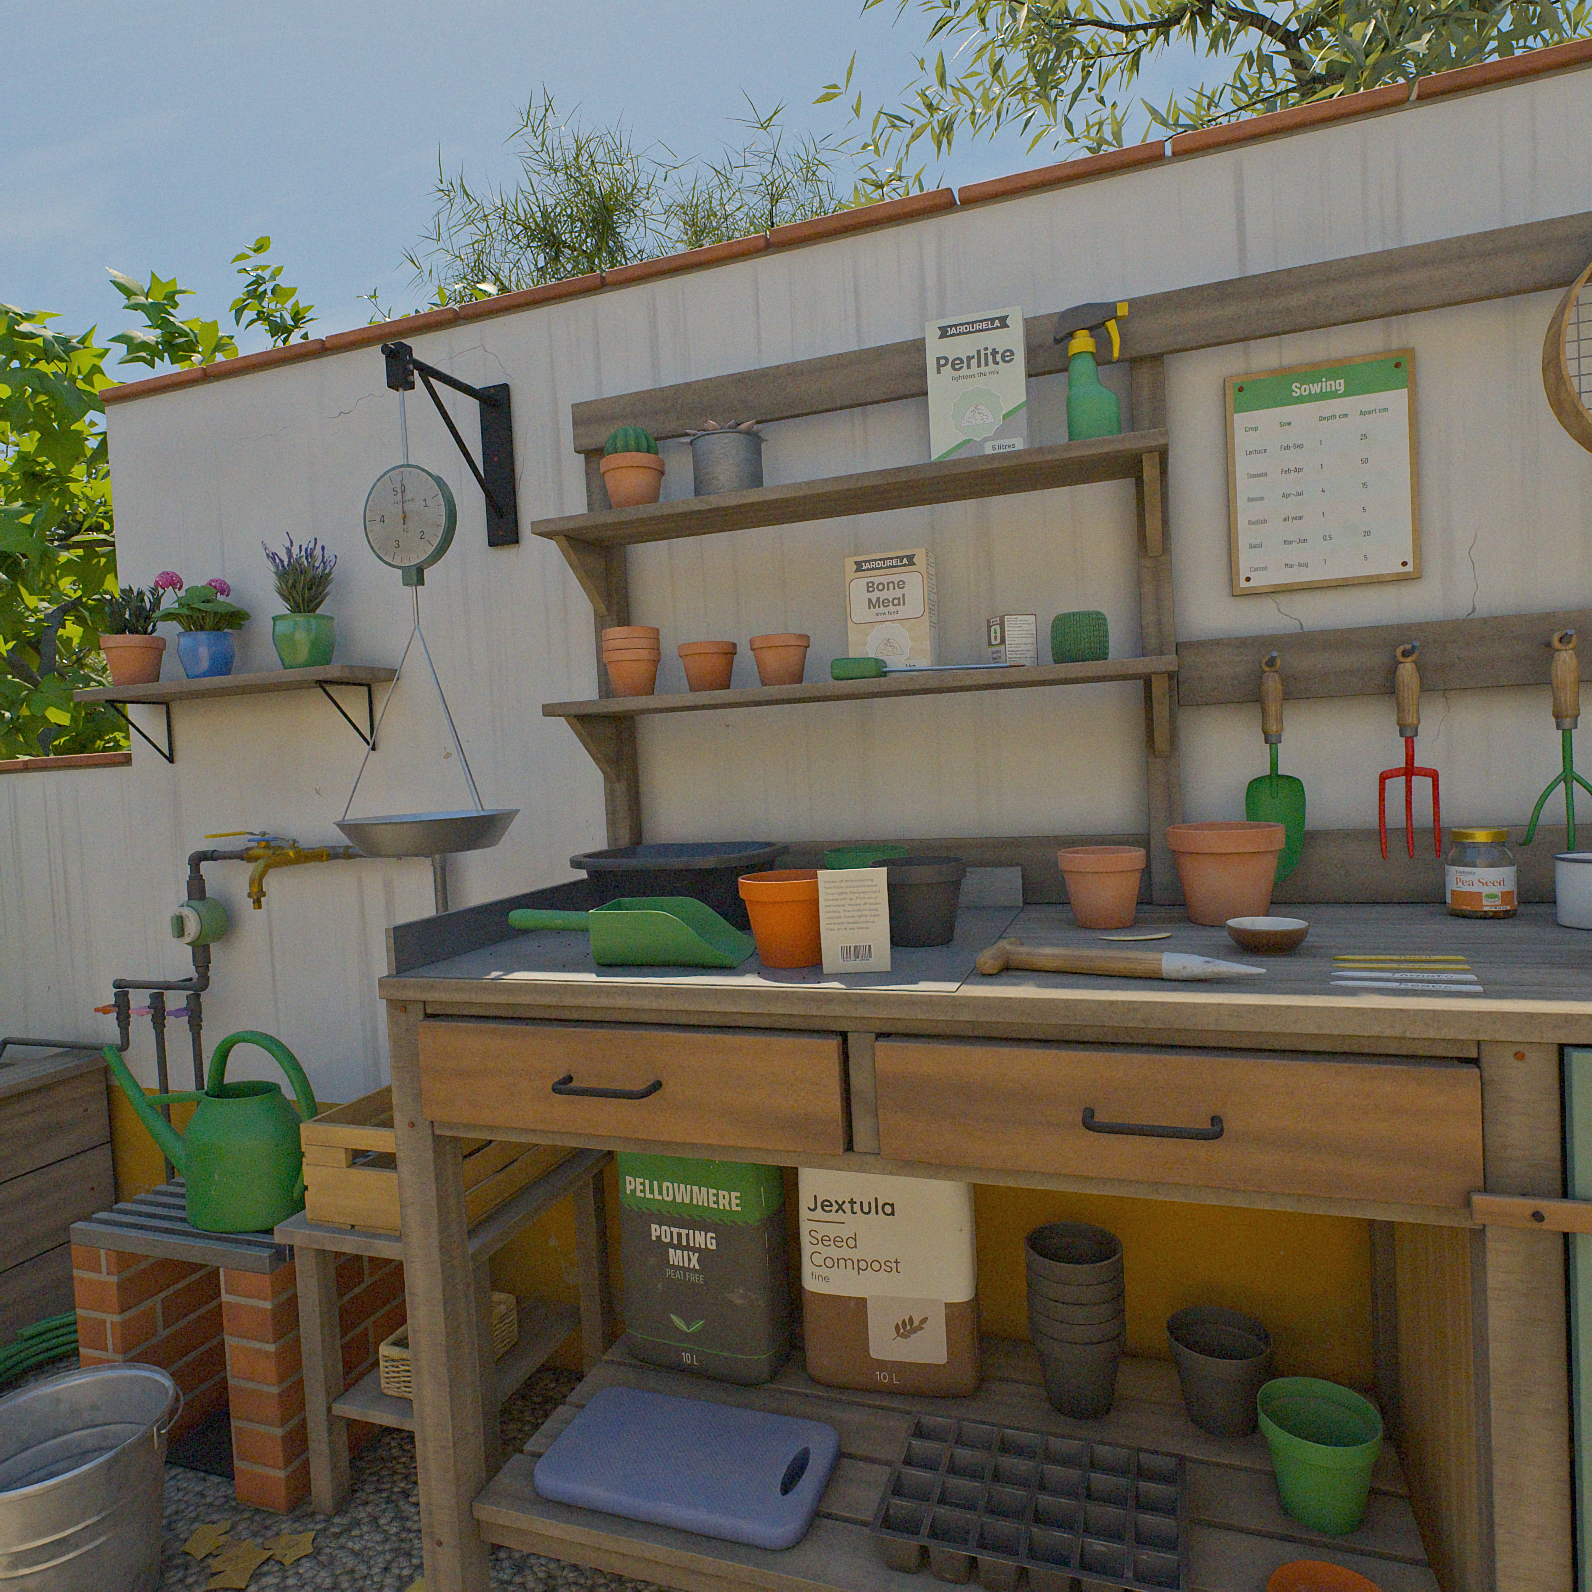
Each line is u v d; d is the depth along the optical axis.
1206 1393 1.319
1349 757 1.416
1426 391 1.363
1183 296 1.391
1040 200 1.514
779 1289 1.515
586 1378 1.524
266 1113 1.641
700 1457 1.297
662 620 1.754
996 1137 0.992
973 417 1.398
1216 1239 1.506
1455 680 1.336
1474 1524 1.025
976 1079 0.996
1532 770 1.345
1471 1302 0.926
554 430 1.805
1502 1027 0.854
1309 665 1.392
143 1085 2.224
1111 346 1.425
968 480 1.406
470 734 1.896
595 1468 1.287
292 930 2.062
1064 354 1.446
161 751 2.117
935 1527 1.153
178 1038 2.183
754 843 1.565
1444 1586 1.160
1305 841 1.411
